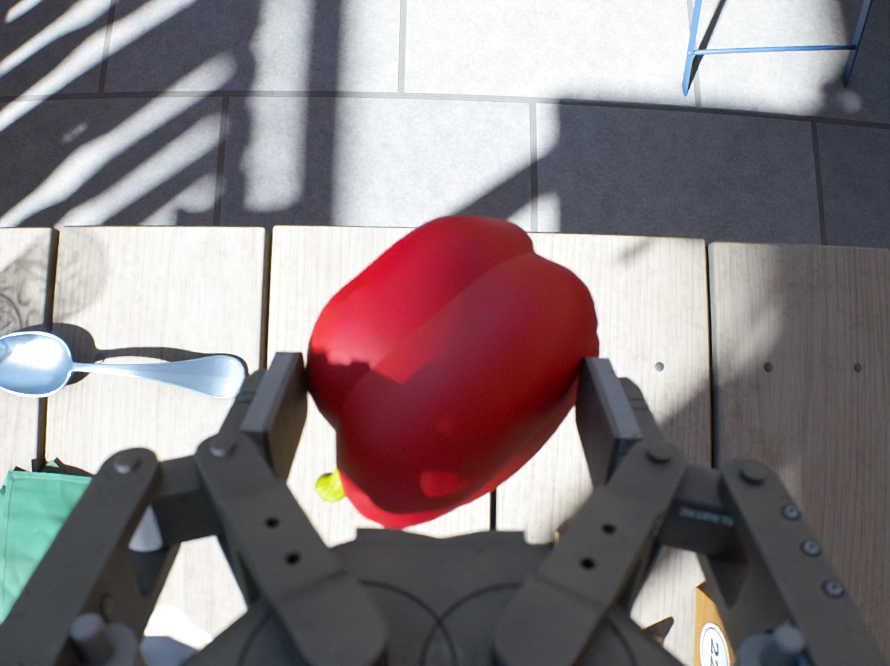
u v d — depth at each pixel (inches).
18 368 15.21
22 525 14.35
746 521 4.41
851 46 46.88
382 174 46.53
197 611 14.93
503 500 15.54
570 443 15.76
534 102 47.65
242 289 15.79
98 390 15.36
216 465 4.83
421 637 3.61
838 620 3.63
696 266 16.38
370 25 47.71
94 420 15.28
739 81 48.70
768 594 4.01
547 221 46.73
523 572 4.06
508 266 6.36
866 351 16.37
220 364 15.46
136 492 4.53
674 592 15.49
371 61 47.40
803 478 15.94
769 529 4.33
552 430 7.04
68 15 46.75
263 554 3.83
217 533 5.13
